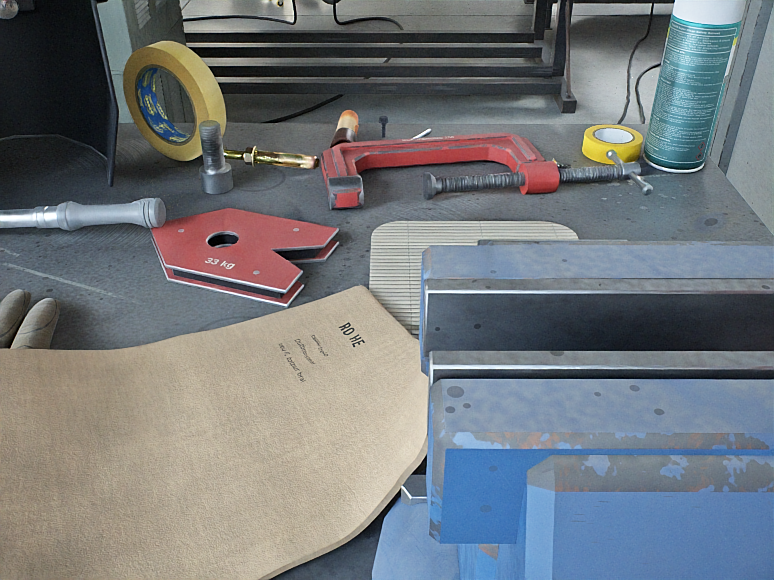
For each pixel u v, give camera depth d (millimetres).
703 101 720
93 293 593
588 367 218
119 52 2177
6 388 450
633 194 730
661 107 743
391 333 532
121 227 678
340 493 419
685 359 221
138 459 441
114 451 442
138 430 459
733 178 1300
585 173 726
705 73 705
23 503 397
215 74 3479
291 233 638
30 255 639
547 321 256
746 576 200
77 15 738
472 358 221
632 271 263
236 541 397
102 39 602
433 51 3696
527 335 260
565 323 257
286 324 552
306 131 855
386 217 693
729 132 1284
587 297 251
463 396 211
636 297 251
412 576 352
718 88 718
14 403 444
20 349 484
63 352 497
